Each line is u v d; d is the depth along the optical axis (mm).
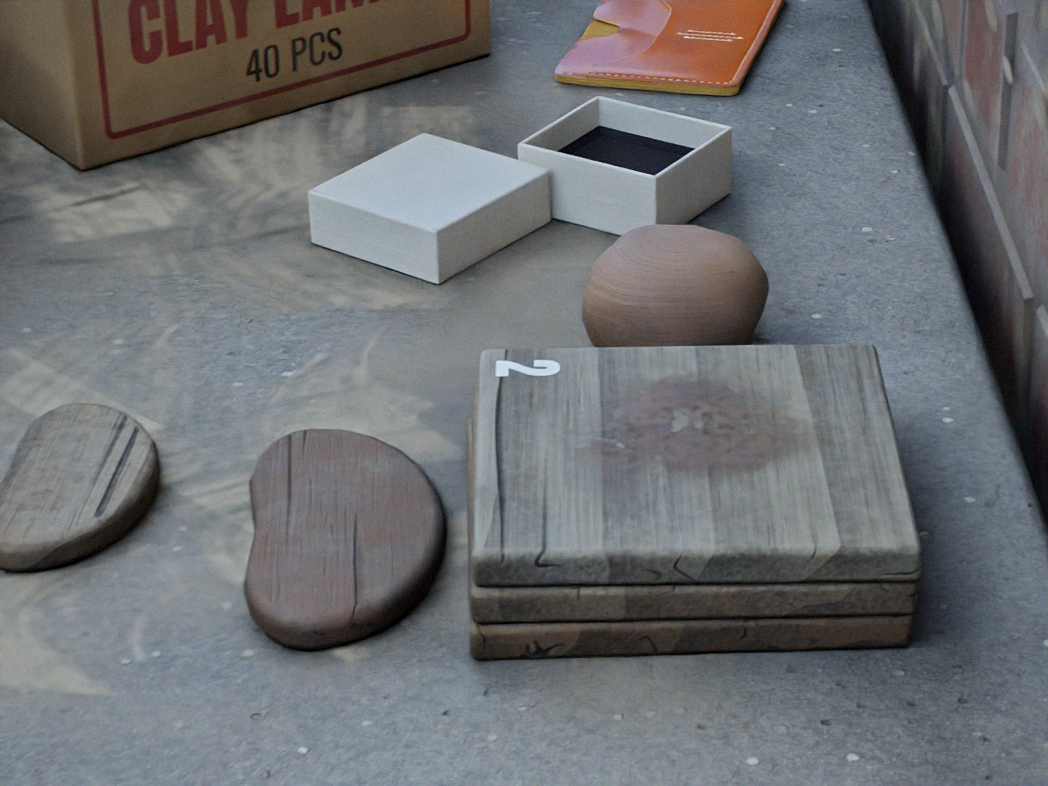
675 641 926
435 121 1346
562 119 1259
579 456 966
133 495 1008
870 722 893
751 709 901
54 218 1254
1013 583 965
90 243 1231
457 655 933
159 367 1123
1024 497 1017
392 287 1185
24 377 1117
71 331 1154
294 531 980
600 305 1083
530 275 1192
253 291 1184
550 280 1187
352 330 1149
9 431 1079
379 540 973
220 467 1050
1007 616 947
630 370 1022
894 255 1201
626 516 929
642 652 928
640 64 1391
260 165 1303
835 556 909
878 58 1406
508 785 868
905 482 947
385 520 985
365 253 1205
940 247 1207
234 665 931
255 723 901
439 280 1183
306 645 932
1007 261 1193
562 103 1363
